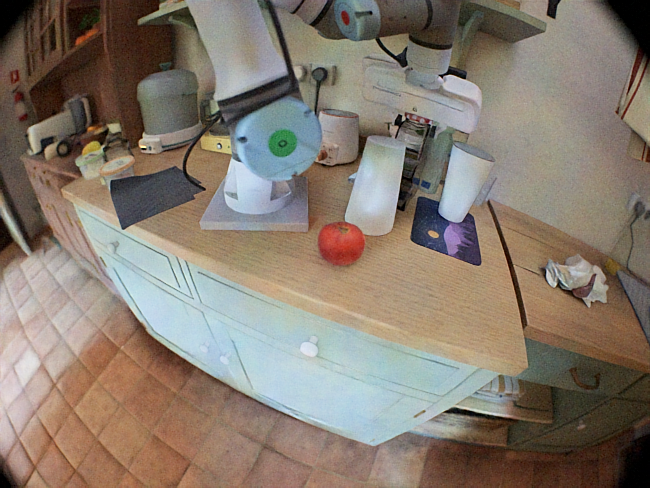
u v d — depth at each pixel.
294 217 0.408
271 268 0.343
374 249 0.392
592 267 0.399
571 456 0.646
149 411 0.847
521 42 0.369
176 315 0.662
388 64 0.315
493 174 0.629
